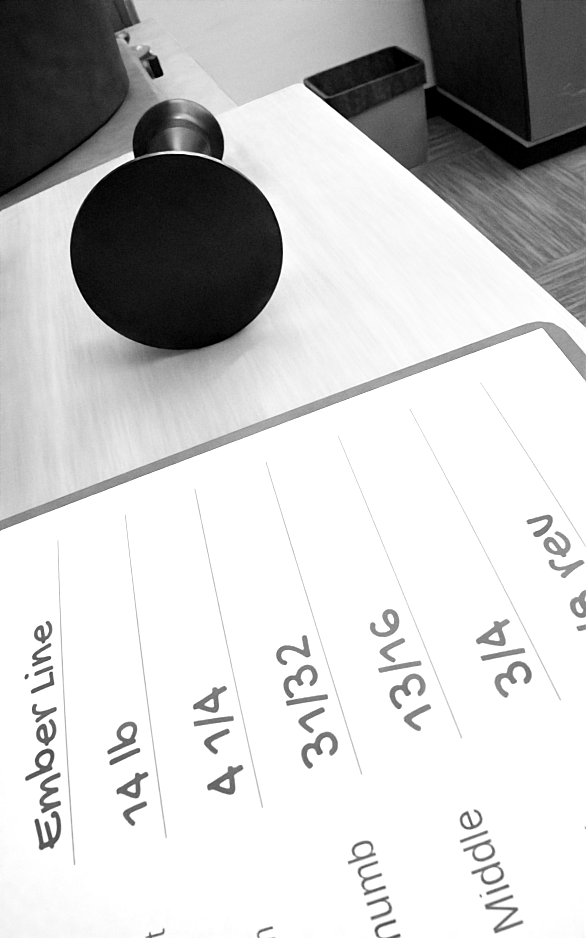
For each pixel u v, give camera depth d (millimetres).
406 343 325
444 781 198
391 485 271
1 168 689
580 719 199
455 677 217
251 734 223
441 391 295
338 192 427
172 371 356
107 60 749
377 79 1984
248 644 244
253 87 2188
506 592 231
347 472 280
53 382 378
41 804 224
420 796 197
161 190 309
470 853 184
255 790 211
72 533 298
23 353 405
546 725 200
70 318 415
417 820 193
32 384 383
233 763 218
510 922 170
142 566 277
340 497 274
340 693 224
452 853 185
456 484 263
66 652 261
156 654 250
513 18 1726
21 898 205
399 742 209
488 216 1954
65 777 228
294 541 266
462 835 187
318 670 231
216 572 266
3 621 278
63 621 270
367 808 199
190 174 306
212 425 323
